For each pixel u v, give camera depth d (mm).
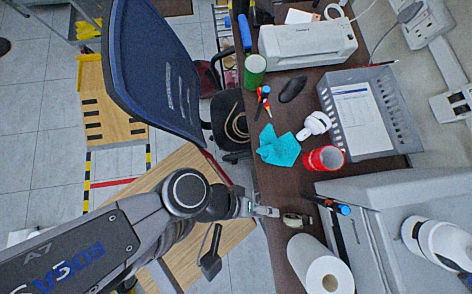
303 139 436
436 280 236
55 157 1181
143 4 368
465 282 230
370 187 252
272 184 433
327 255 296
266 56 442
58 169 1163
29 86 1304
